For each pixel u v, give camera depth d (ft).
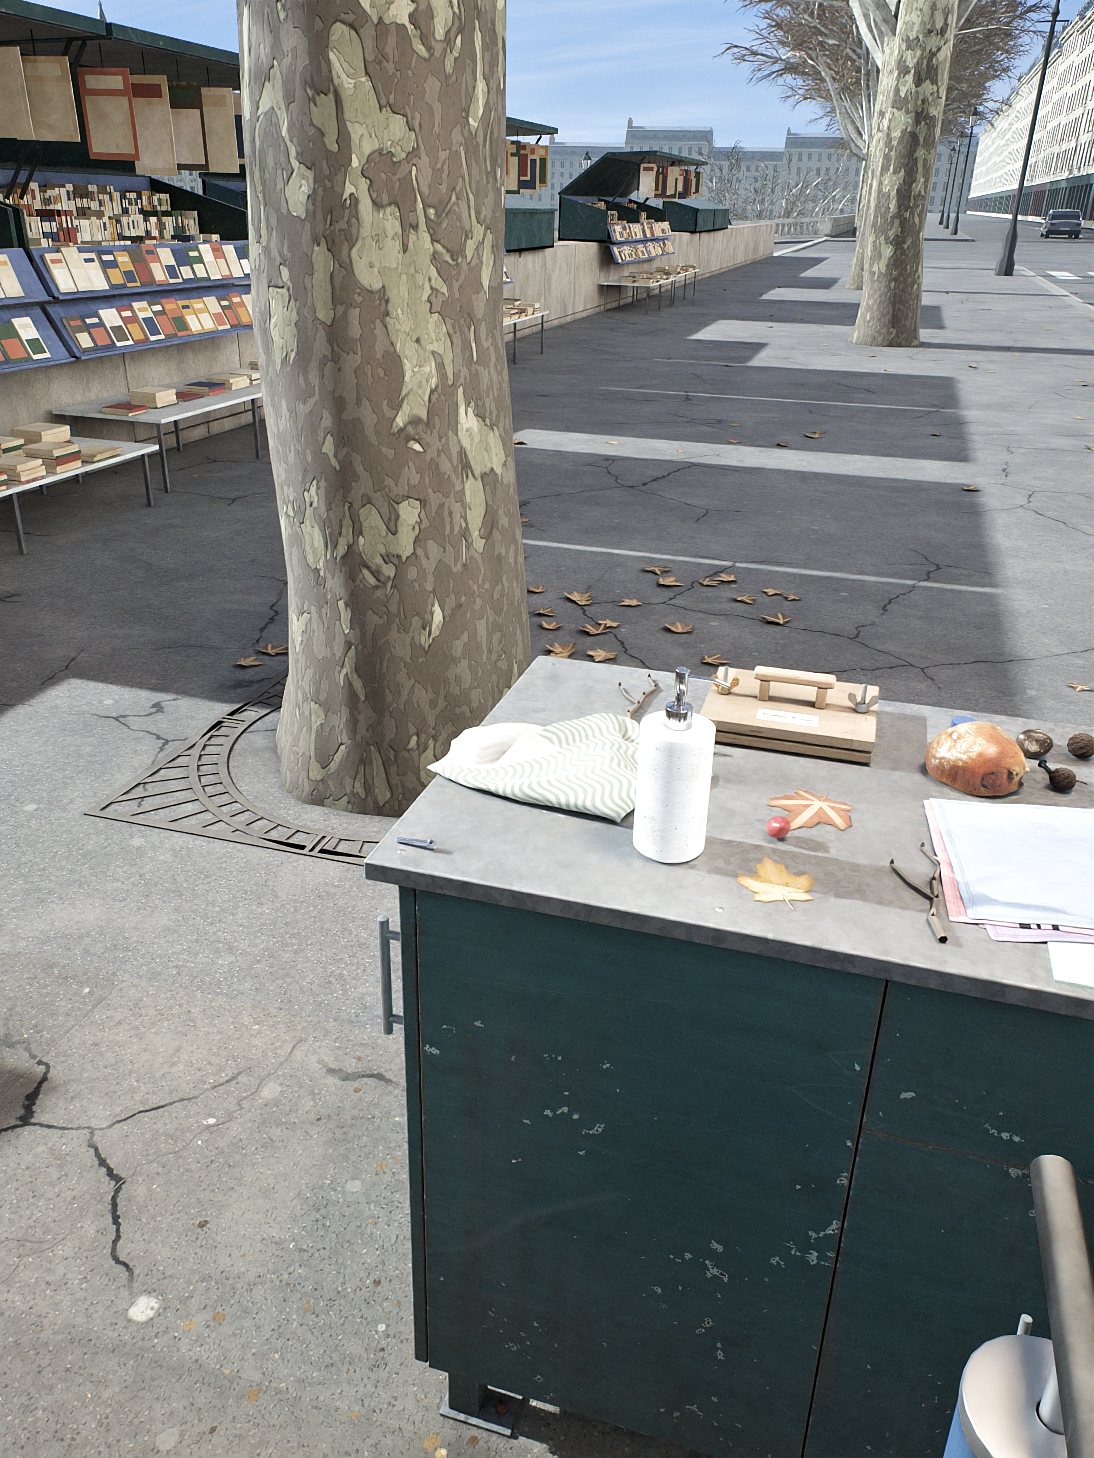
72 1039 6.599
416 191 7.577
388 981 3.938
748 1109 3.525
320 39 7.173
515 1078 3.757
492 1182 3.988
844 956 3.152
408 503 8.267
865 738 4.170
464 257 7.998
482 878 3.435
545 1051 3.671
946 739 4.060
